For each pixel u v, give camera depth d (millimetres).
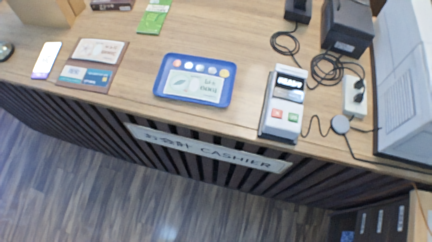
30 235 1343
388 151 601
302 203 1330
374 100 696
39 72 729
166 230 1404
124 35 789
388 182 713
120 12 831
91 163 1541
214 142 807
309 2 805
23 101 935
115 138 1029
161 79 721
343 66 756
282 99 637
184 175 1372
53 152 1560
